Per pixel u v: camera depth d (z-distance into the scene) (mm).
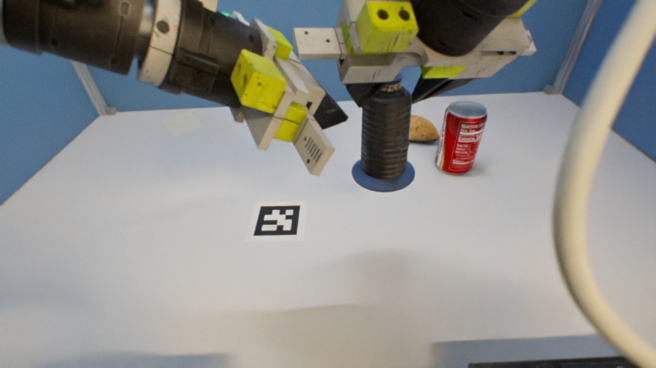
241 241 488
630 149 635
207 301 412
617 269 427
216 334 379
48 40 160
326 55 220
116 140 732
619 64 59
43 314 407
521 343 359
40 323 397
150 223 524
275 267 449
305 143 195
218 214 535
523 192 550
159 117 812
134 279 442
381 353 356
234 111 237
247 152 675
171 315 399
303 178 601
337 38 224
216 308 405
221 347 367
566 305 391
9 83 599
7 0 141
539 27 746
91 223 529
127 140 730
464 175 591
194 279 439
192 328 386
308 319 389
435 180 583
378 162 336
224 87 209
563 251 63
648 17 61
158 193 582
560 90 826
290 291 419
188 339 376
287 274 440
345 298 409
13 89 606
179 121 791
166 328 387
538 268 433
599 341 358
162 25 175
